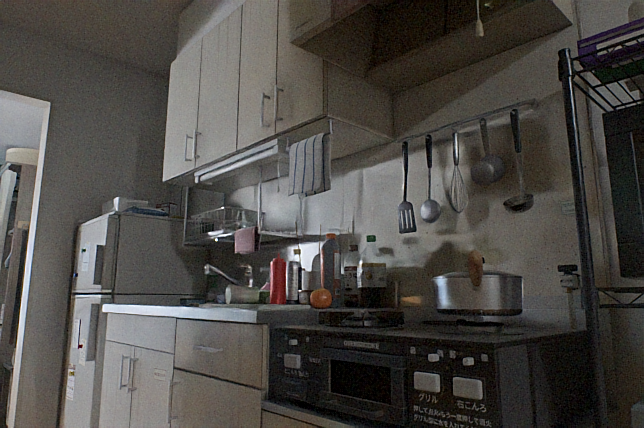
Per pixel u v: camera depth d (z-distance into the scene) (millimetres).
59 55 2727
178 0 2364
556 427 900
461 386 762
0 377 3489
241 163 1822
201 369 1379
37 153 3905
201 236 2164
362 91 1587
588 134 1197
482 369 754
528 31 1296
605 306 716
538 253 1253
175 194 3008
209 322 1379
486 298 888
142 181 2976
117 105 2929
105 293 2272
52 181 2614
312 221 1963
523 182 1256
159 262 2347
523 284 1273
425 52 1411
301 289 1671
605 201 1151
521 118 1337
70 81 2752
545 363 865
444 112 1538
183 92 2238
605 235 1137
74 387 2254
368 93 1608
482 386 747
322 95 1453
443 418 794
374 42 1631
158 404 1558
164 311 1561
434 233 1507
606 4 1206
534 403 812
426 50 1400
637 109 723
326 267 1507
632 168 718
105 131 2856
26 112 3796
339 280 1522
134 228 2282
